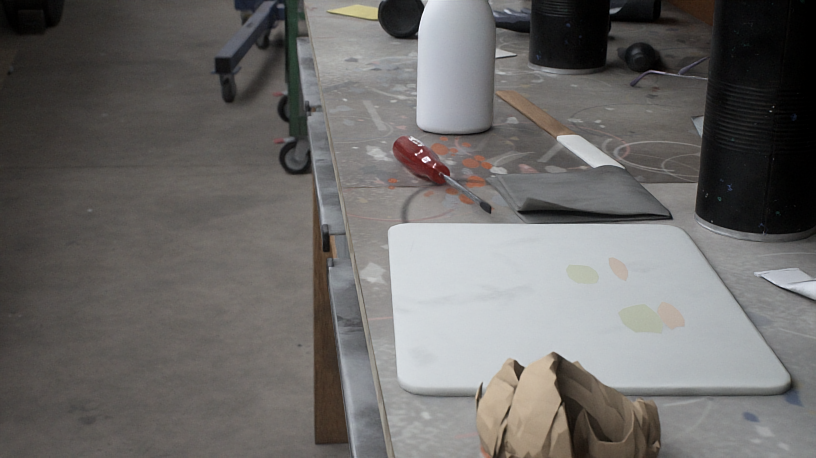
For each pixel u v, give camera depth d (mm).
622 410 667
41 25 5951
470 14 1292
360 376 914
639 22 1982
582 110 1444
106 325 2843
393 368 803
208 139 4308
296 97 3844
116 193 3736
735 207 1039
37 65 5341
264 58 5560
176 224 3489
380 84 1547
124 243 3341
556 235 1026
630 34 1886
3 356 2683
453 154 1264
